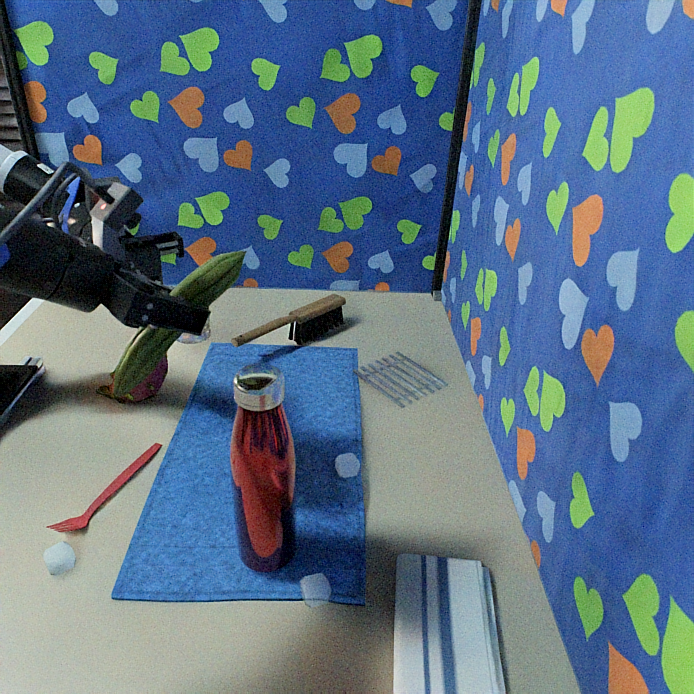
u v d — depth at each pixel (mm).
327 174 1183
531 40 752
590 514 555
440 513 757
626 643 482
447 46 1062
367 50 1063
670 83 440
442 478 813
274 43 1054
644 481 463
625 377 497
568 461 608
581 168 594
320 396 963
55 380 976
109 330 1127
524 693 561
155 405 929
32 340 1083
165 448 842
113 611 617
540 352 696
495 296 887
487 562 693
